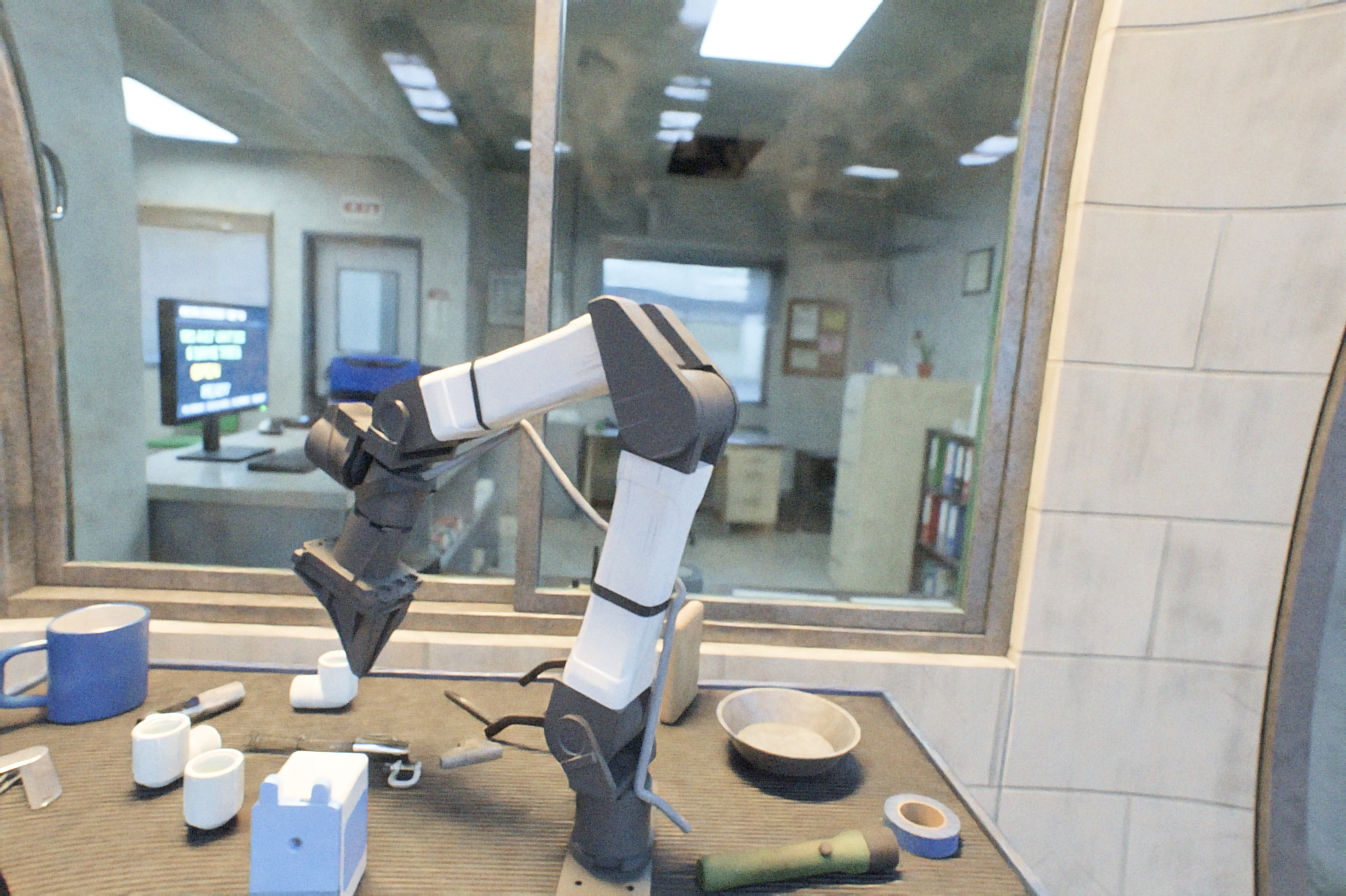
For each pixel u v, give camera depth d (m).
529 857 0.631
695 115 4.368
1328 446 1.051
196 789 0.621
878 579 4.521
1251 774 1.126
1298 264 1.024
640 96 4.097
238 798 0.643
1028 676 1.091
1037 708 1.098
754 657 1.067
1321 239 1.020
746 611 1.090
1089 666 1.093
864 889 0.619
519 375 0.605
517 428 0.674
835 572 4.739
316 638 1.032
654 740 0.655
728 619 1.091
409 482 0.678
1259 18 0.978
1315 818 2.014
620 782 0.599
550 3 0.962
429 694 0.901
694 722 0.874
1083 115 1.005
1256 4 0.976
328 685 0.836
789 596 1.628
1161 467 1.055
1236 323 1.031
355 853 0.570
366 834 0.596
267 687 0.893
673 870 0.627
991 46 3.166
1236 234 1.014
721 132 4.598
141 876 0.595
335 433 0.705
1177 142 0.993
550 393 0.594
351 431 0.690
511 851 0.637
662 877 0.618
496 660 1.049
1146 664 1.097
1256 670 1.104
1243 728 1.116
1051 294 1.039
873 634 1.097
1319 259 1.024
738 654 1.065
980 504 1.084
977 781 1.110
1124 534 1.067
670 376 0.524
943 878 0.639
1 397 0.998
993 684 1.090
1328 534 1.068
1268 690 1.111
